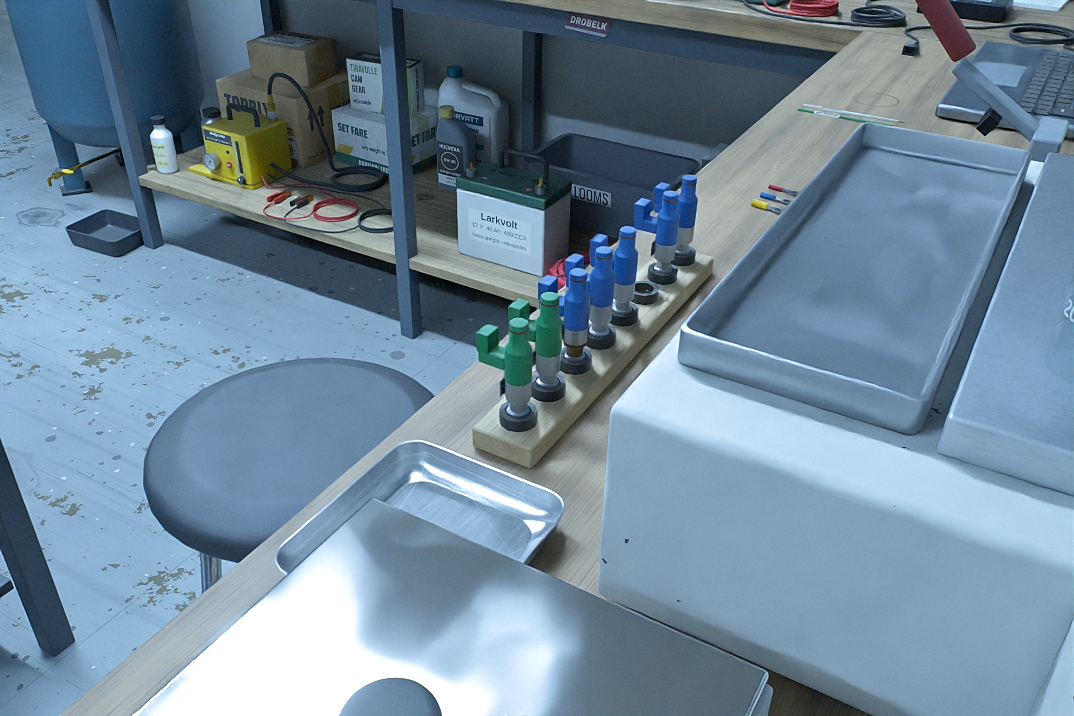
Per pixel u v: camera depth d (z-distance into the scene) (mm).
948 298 493
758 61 1621
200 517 958
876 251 537
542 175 2207
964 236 555
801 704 442
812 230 559
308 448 1035
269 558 514
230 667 291
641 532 441
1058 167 600
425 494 554
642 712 280
